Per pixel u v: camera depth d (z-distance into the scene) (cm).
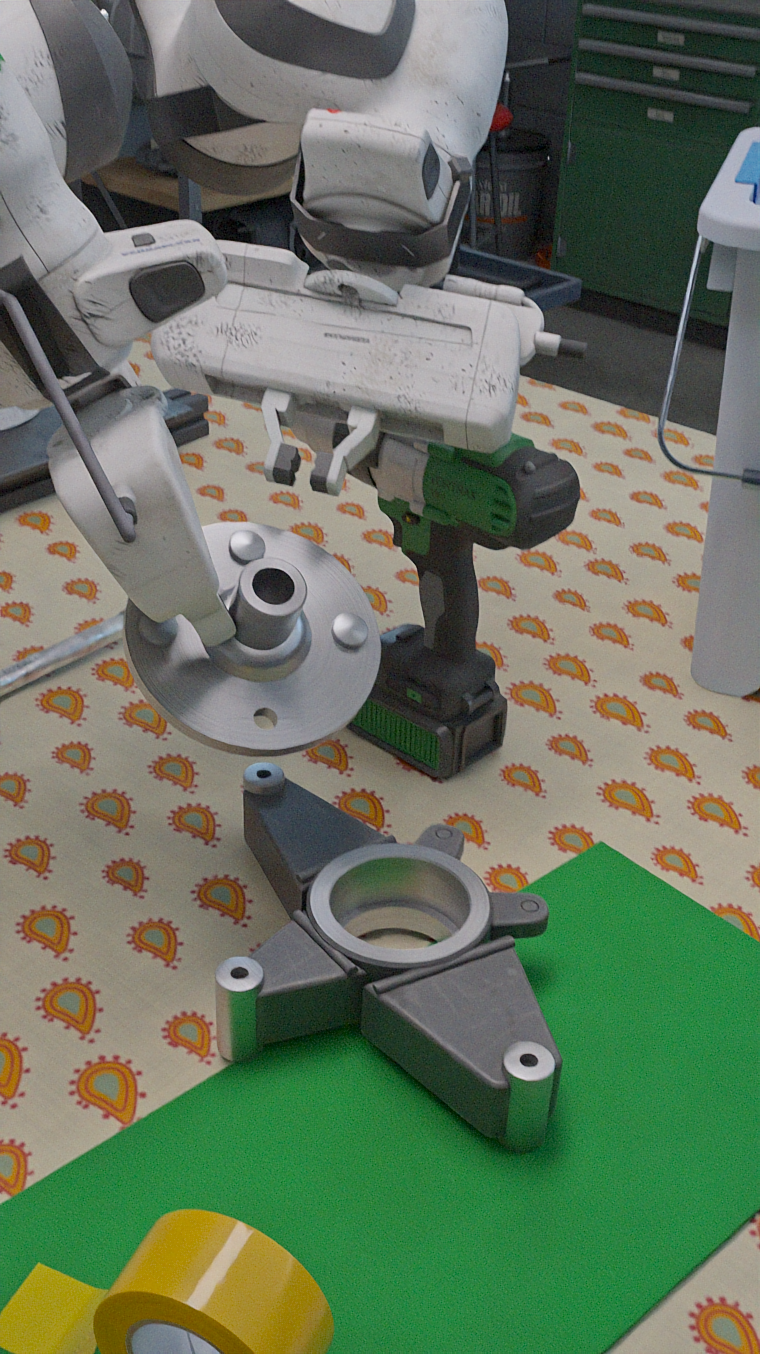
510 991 69.6
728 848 87.0
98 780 90.6
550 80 470.5
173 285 64.5
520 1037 67.0
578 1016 74.2
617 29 386.3
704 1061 71.9
